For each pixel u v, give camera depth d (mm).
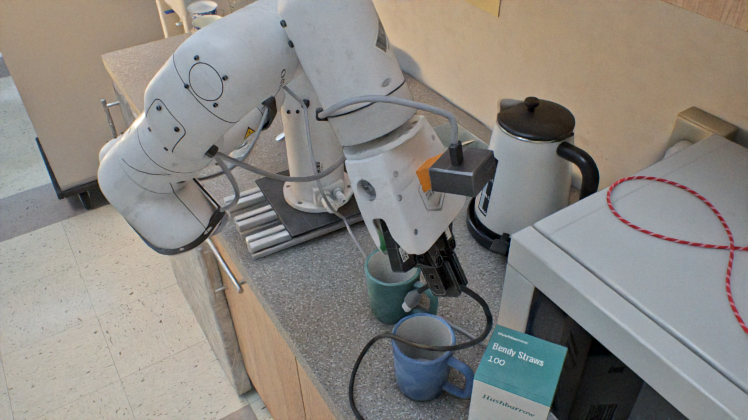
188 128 519
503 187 969
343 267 1012
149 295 2206
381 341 894
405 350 840
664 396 555
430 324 820
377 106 500
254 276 1001
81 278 2279
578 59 1056
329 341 896
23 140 3012
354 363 866
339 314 935
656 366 550
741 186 720
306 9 471
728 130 848
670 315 574
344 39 479
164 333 2071
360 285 980
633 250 642
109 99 2339
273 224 1085
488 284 976
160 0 2029
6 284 2264
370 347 886
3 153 2928
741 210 687
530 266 659
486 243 1031
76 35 2155
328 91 502
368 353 878
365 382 841
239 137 885
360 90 494
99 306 2171
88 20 2150
